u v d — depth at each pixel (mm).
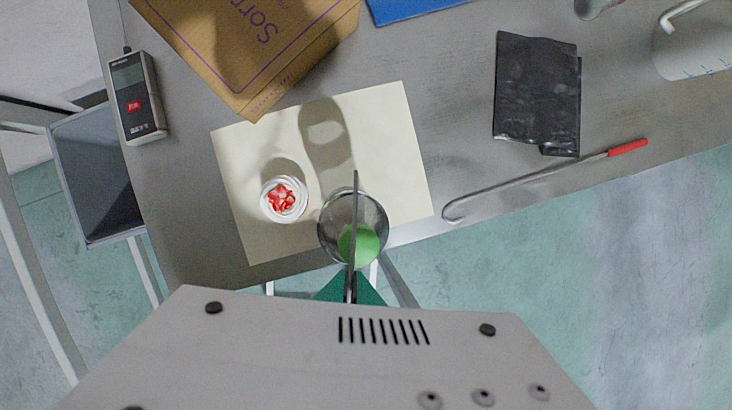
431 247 1357
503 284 1425
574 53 418
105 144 816
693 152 496
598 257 1470
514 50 420
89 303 1230
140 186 404
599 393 1628
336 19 329
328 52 400
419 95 428
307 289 1328
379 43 411
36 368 1244
